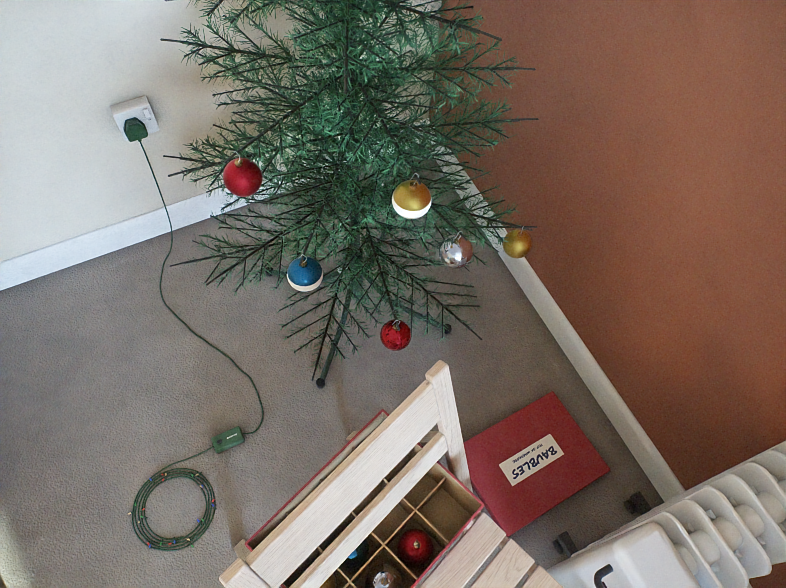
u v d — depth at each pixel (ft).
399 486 3.180
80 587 4.694
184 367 5.571
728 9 3.023
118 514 4.954
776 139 3.051
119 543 4.852
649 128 3.800
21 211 5.302
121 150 5.260
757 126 3.119
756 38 2.948
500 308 5.989
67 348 5.612
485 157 5.871
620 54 3.788
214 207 6.268
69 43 4.336
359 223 4.213
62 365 5.533
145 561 4.798
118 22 4.372
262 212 6.416
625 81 3.835
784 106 2.948
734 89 3.159
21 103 4.530
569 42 4.172
